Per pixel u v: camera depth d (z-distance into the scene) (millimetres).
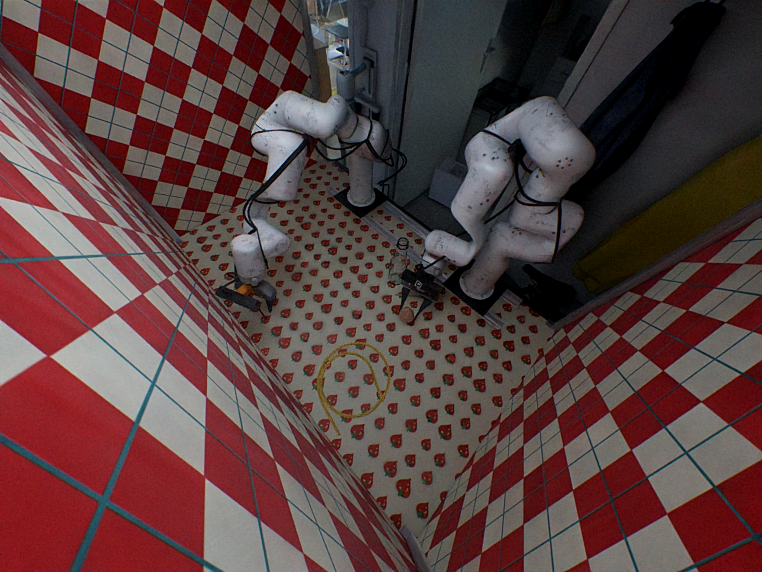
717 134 790
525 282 1650
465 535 496
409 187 2307
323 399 806
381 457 743
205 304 577
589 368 563
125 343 176
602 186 1071
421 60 1474
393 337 921
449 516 602
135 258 350
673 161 888
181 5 713
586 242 1245
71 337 135
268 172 685
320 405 804
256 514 165
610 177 1035
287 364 862
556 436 485
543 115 512
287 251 1091
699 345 363
